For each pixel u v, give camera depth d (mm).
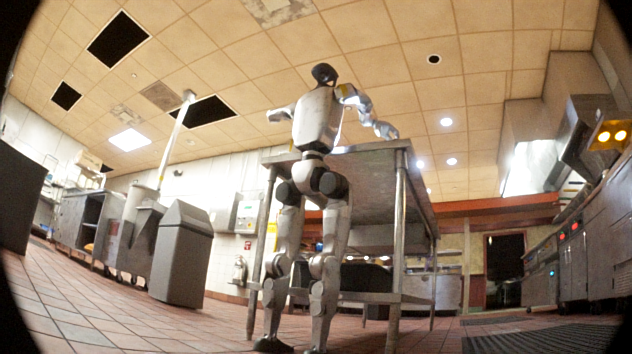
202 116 4355
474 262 7467
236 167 5232
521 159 4268
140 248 2476
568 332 989
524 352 821
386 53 2926
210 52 3086
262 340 995
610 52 1609
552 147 3330
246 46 2998
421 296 5447
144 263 2493
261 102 3950
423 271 5815
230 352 861
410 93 3465
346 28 2682
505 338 1303
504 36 2354
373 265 1219
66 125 4812
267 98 3862
